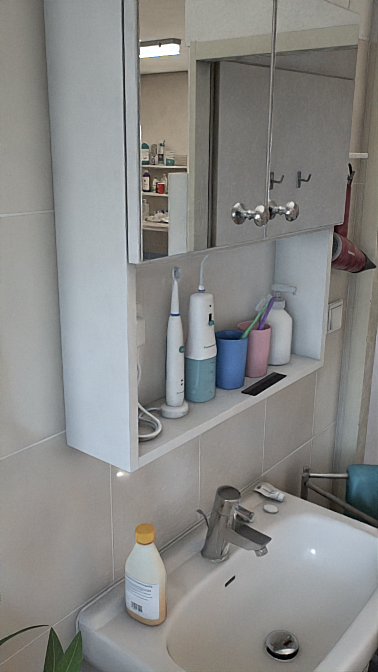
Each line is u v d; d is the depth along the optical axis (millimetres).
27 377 894
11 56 777
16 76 788
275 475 1578
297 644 1185
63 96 812
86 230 841
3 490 898
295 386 1572
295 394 1580
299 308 1331
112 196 797
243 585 1281
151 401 1100
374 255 1644
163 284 1065
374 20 1515
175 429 996
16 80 789
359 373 1747
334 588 1331
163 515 1225
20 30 780
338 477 1625
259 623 1249
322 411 1732
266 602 1299
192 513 1306
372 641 1059
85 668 1124
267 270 1325
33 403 911
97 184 809
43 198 856
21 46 786
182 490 1261
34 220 852
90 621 1063
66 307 904
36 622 1003
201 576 1188
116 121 764
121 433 890
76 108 802
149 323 1056
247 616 1256
